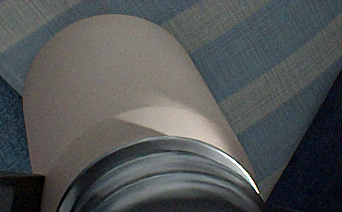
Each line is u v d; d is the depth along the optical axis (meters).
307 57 0.216
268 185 0.226
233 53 0.210
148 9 0.200
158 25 0.202
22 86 0.196
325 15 0.214
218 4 0.205
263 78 0.215
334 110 0.206
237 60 0.211
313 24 0.214
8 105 0.199
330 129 0.203
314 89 0.220
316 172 0.200
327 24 0.215
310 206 0.195
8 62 0.194
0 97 0.198
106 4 0.196
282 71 0.215
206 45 0.207
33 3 0.191
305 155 0.210
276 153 0.223
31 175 0.114
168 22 0.202
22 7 0.190
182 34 0.204
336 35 0.216
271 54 0.213
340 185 0.185
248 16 0.208
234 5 0.206
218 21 0.206
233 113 0.215
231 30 0.208
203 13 0.204
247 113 0.217
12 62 0.194
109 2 0.196
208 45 0.207
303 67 0.217
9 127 0.201
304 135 0.217
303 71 0.217
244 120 0.217
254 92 0.215
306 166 0.207
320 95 0.221
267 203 0.220
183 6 0.202
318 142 0.206
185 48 0.206
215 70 0.210
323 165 0.198
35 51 0.195
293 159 0.216
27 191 0.110
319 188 0.194
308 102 0.221
